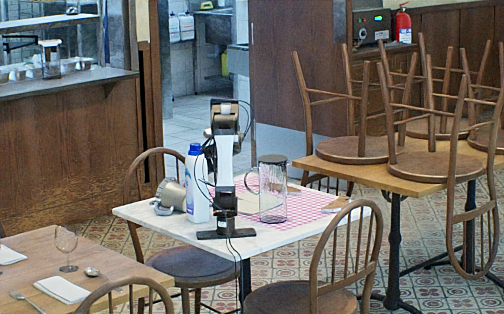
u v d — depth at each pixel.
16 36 10.132
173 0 9.201
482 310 4.183
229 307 4.315
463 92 3.421
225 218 3.001
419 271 4.685
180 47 9.376
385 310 4.231
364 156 3.913
